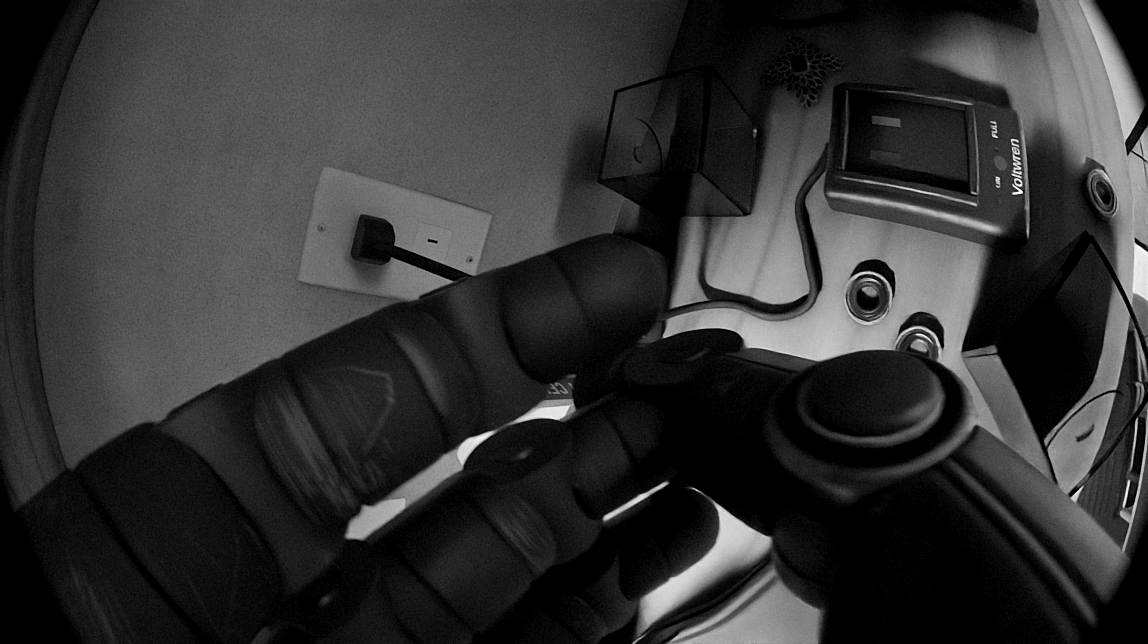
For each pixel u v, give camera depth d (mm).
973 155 102
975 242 122
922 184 126
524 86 232
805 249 203
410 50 174
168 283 121
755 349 65
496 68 214
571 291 55
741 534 212
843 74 185
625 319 58
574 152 280
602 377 85
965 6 92
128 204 88
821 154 202
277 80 130
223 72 105
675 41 298
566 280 56
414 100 189
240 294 157
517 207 265
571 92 257
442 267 166
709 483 52
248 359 168
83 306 73
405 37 168
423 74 186
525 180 261
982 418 116
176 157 104
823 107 199
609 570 64
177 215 115
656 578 67
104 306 87
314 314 193
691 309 250
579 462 60
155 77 74
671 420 63
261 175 146
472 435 52
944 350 140
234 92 116
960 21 105
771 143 229
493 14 194
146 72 67
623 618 66
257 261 159
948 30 115
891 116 142
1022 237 89
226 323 154
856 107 157
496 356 51
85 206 63
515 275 56
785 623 147
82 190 58
